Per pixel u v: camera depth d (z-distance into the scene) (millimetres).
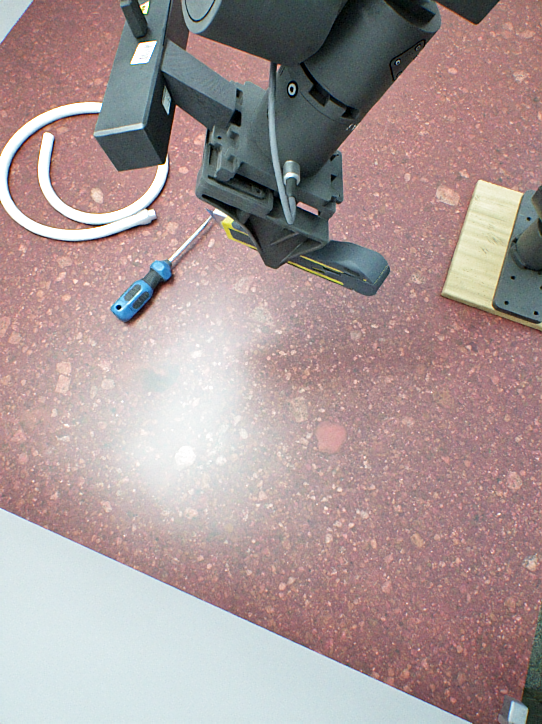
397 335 593
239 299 609
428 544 518
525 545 518
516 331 594
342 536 521
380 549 517
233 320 600
